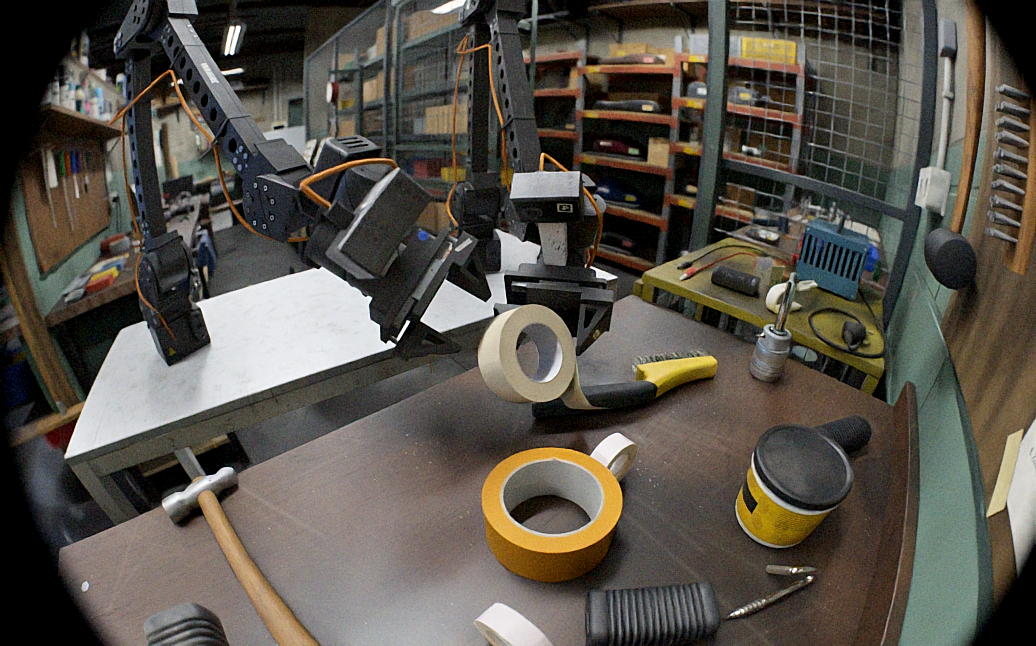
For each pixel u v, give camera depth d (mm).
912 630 128
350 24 2483
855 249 663
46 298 566
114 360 440
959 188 230
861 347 530
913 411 358
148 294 406
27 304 471
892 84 1619
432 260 343
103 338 765
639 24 2837
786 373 536
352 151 282
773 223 1339
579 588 266
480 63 619
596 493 312
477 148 696
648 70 2525
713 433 428
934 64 488
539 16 3003
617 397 456
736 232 1253
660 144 2769
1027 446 93
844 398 473
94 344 739
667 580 268
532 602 254
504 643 210
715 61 915
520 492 337
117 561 179
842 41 1748
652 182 3398
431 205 2339
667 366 503
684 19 2541
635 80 3054
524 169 518
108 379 393
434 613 238
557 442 419
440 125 2133
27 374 670
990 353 178
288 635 178
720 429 434
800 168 2360
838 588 226
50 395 588
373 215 227
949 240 236
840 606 209
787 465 280
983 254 228
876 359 495
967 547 124
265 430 1489
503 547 268
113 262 890
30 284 473
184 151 4477
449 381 509
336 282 760
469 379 515
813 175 2350
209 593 199
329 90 2275
